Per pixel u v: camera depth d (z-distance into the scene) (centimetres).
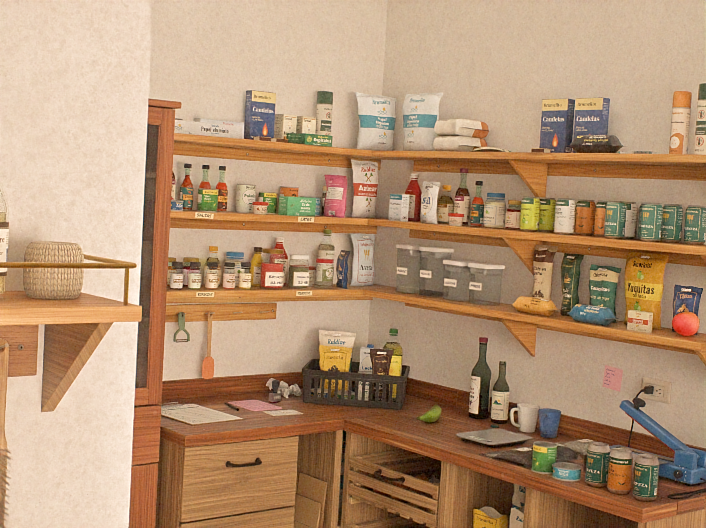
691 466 340.1
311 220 437.4
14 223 154.9
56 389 155.9
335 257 478.1
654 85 380.0
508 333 429.8
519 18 426.5
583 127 390.5
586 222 390.2
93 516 166.1
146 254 382.1
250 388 454.4
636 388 384.9
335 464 415.3
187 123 403.8
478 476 385.1
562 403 409.5
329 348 453.6
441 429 404.2
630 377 386.8
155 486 379.0
